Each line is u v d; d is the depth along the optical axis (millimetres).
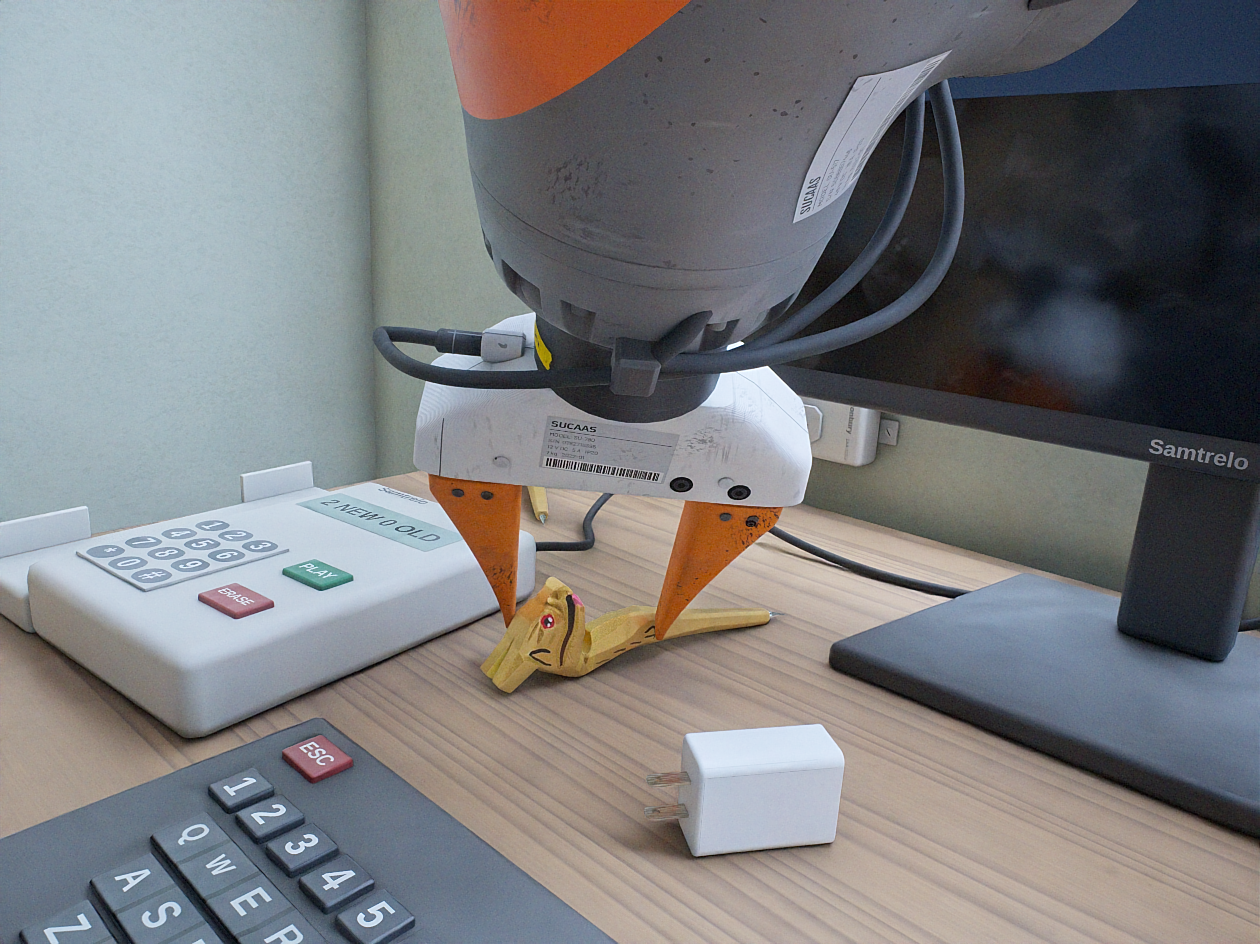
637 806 326
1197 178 379
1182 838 325
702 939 267
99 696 379
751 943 266
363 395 1128
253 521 481
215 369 985
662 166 187
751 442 299
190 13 892
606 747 362
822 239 227
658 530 623
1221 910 290
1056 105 411
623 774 345
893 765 360
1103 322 412
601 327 230
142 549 429
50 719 361
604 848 303
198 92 913
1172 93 380
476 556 367
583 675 418
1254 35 358
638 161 187
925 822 326
